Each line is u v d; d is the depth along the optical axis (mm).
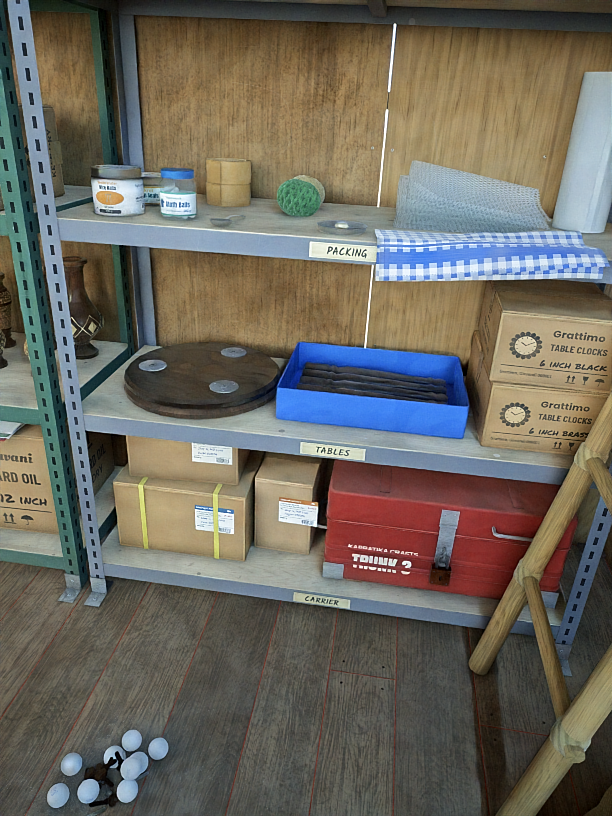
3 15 1071
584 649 1508
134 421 1362
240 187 1389
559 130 1399
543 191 1459
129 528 1595
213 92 1469
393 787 1182
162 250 1657
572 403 1253
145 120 1519
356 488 1435
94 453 1784
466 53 1360
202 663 1419
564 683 1041
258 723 1289
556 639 1456
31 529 1652
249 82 1448
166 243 1175
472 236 1174
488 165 1452
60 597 1580
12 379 1519
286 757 1225
